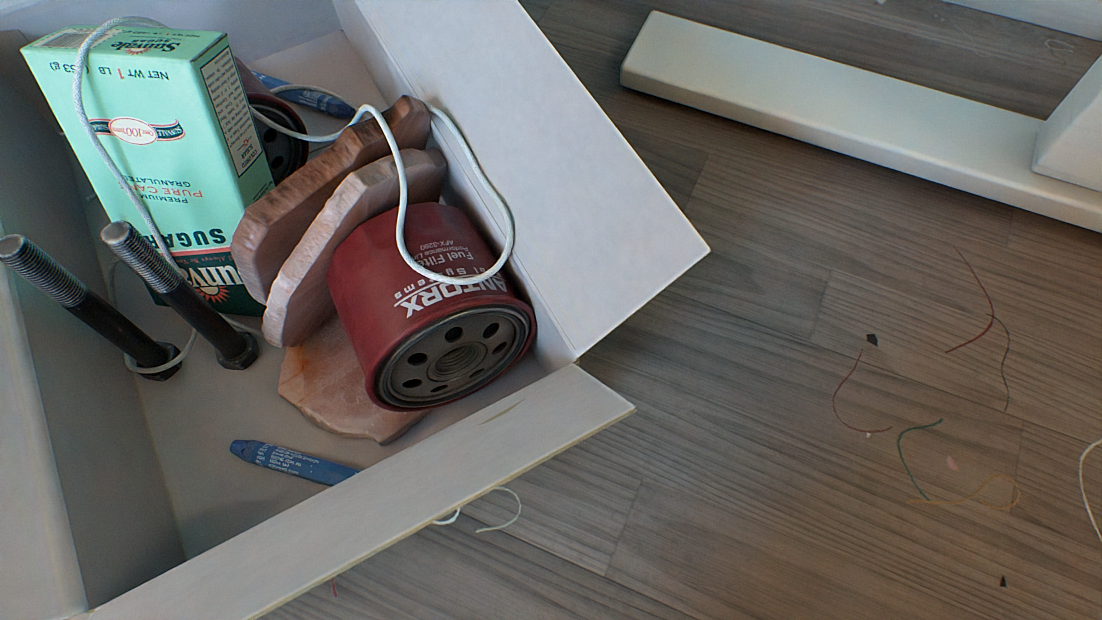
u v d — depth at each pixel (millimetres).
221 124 371
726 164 536
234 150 385
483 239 419
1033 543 407
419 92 425
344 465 429
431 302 352
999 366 458
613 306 341
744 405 447
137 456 409
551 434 277
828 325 472
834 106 522
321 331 455
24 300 371
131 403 437
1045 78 574
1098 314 474
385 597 397
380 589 399
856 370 457
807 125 518
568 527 413
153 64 343
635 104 565
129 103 358
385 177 380
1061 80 573
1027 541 407
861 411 444
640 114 560
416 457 308
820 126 515
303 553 265
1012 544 407
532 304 388
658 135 550
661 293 485
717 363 460
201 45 354
